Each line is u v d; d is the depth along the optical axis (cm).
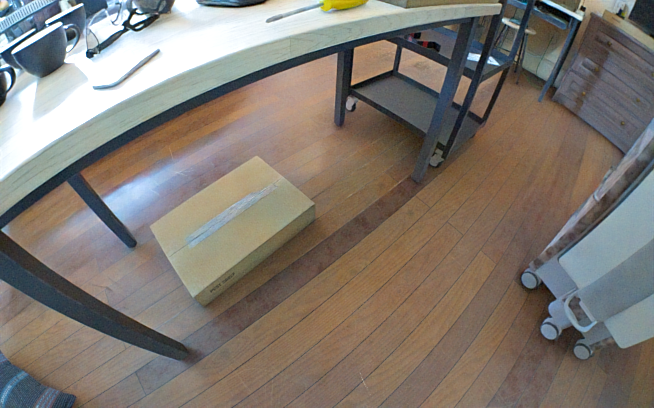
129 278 87.8
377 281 87.0
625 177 40.1
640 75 94.1
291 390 67.8
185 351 70.7
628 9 92.7
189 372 70.0
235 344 75.6
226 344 75.6
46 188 23.0
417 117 123.1
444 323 77.3
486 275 85.9
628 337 38.4
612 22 93.1
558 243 64.5
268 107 147.7
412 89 139.6
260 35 27.4
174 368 70.4
